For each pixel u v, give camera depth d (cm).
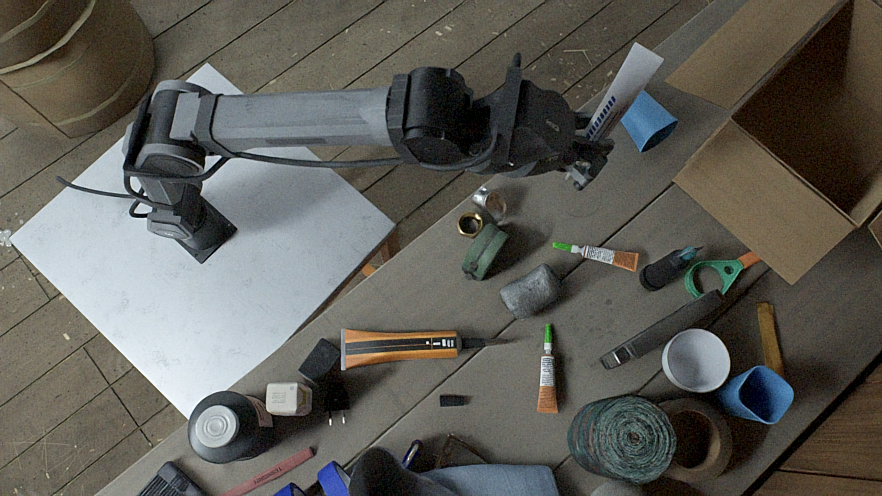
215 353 100.4
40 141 195.3
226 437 80.1
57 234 105.3
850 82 107.1
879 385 93.6
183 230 91.0
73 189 107.5
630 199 103.0
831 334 97.5
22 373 176.2
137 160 68.1
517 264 99.8
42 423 172.8
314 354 93.6
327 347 93.9
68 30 161.3
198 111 64.3
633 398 80.0
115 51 180.0
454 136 58.0
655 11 211.0
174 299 102.6
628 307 98.2
